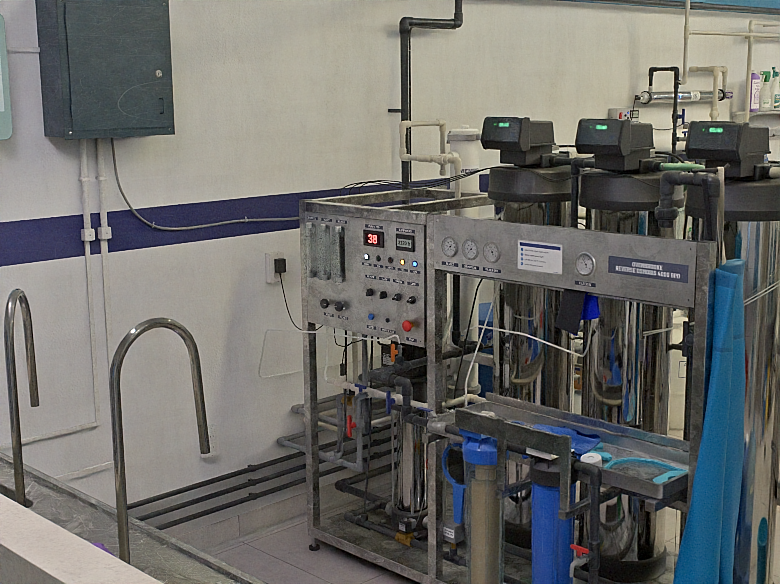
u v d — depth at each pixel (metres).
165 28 3.830
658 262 3.116
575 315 3.360
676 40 6.335
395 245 3.857
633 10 6.005
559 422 3.692
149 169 4.029
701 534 3.081
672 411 5.878
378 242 3.905
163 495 4.204
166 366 4.187
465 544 4.237
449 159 4.281
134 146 3.974
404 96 4.740
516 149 3.897
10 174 3.665
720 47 6.677
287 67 4.412
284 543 4.512
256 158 4.360
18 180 3.687
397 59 4.825
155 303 4.118
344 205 4.020
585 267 3.302
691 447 3.126
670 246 3.083
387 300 3.924
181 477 4.301
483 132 3.977
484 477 3.412
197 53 4.110
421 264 3.780
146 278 4.078
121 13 3.702
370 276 3.968
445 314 4.802
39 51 3.668
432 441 3.712
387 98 4.812
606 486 3.361
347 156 4.692
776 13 6.902
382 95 4.789
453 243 3.666
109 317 3.975
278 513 4.673
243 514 4.540
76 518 2.699
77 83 3.623
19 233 3.712
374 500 4.591
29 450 3.837
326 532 4.363
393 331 3.923
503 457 3.264
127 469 4.124
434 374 3.811
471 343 4.140
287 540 4.541
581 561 3.123
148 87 3.808
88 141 3.846
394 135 4.869
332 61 4.569
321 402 4.716
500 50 5.290
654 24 6.161
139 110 3.795
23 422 3.808
